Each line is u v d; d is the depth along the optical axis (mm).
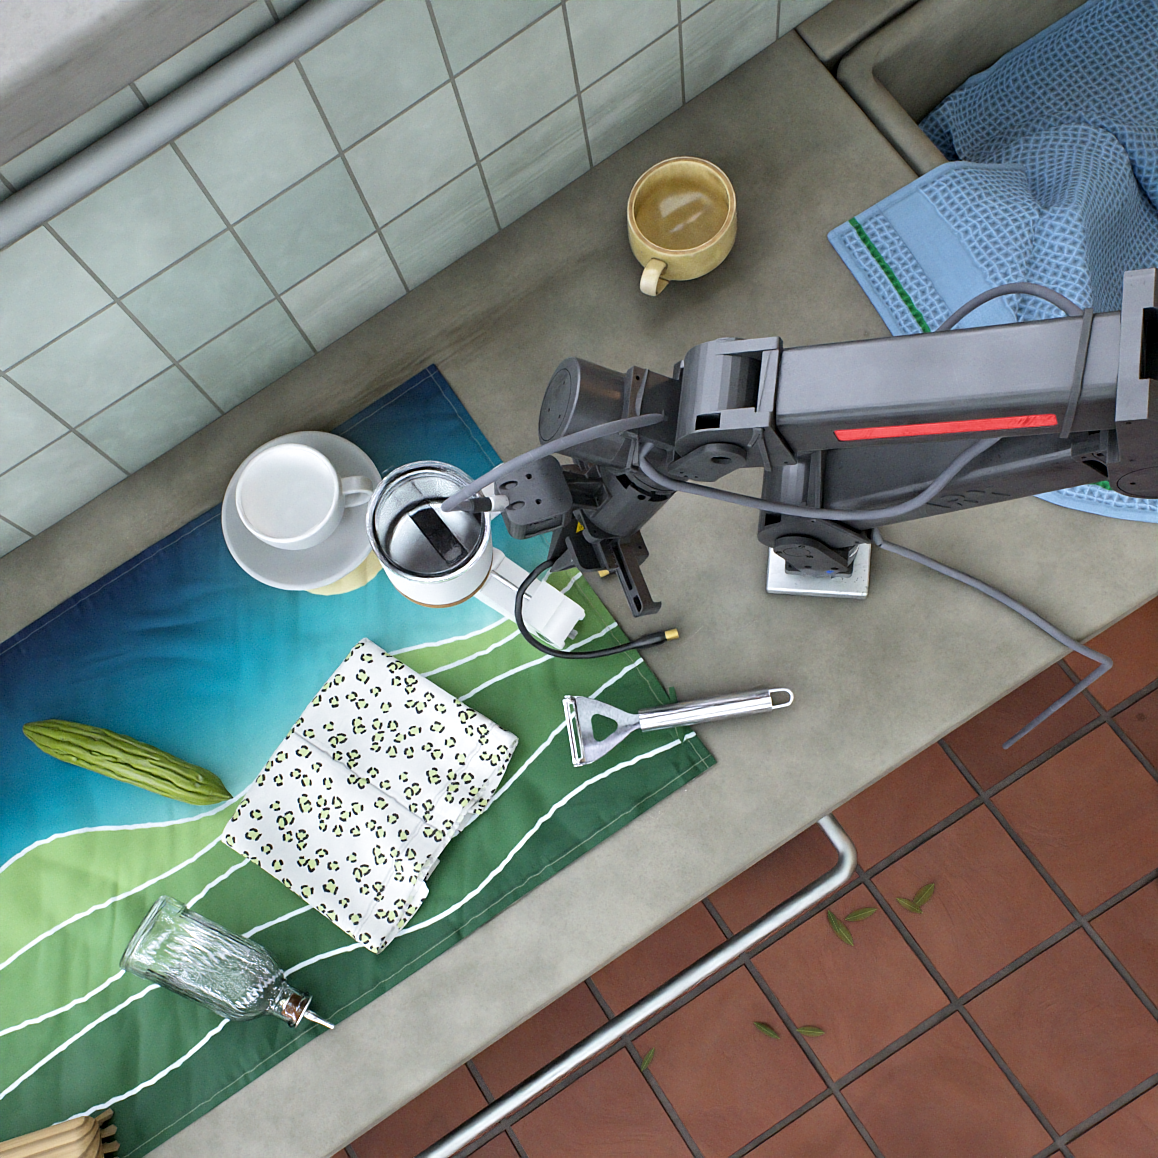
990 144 1278
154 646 1112
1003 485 816
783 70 1164
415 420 1131
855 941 1758
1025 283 857
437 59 946
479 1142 1762
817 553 941
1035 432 736
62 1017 1049
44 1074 1041
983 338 721
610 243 1148
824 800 1015
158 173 886
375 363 1150
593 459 840
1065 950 1724
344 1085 1011
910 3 1170
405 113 972
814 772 1021
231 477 1142
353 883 1036
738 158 1151
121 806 1083
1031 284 850
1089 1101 1681
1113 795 1761
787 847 1797
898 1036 1724
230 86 832
